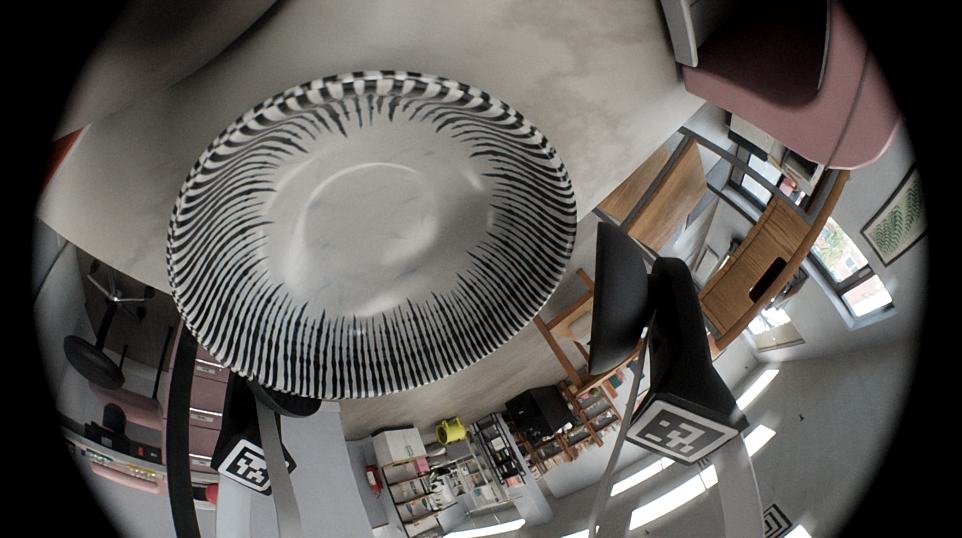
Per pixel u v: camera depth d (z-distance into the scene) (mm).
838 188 206
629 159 118
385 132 58
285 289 73
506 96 72
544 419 4346
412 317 109
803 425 940
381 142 61
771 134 55
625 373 5504
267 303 66
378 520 2263
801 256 334
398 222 85
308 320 83
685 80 81
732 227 2589
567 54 66
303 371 72
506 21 53
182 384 191
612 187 129
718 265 3558
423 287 108
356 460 2830
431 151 68
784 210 374
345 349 91
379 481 2615
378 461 2818
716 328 539
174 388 174
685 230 2567
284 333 71
